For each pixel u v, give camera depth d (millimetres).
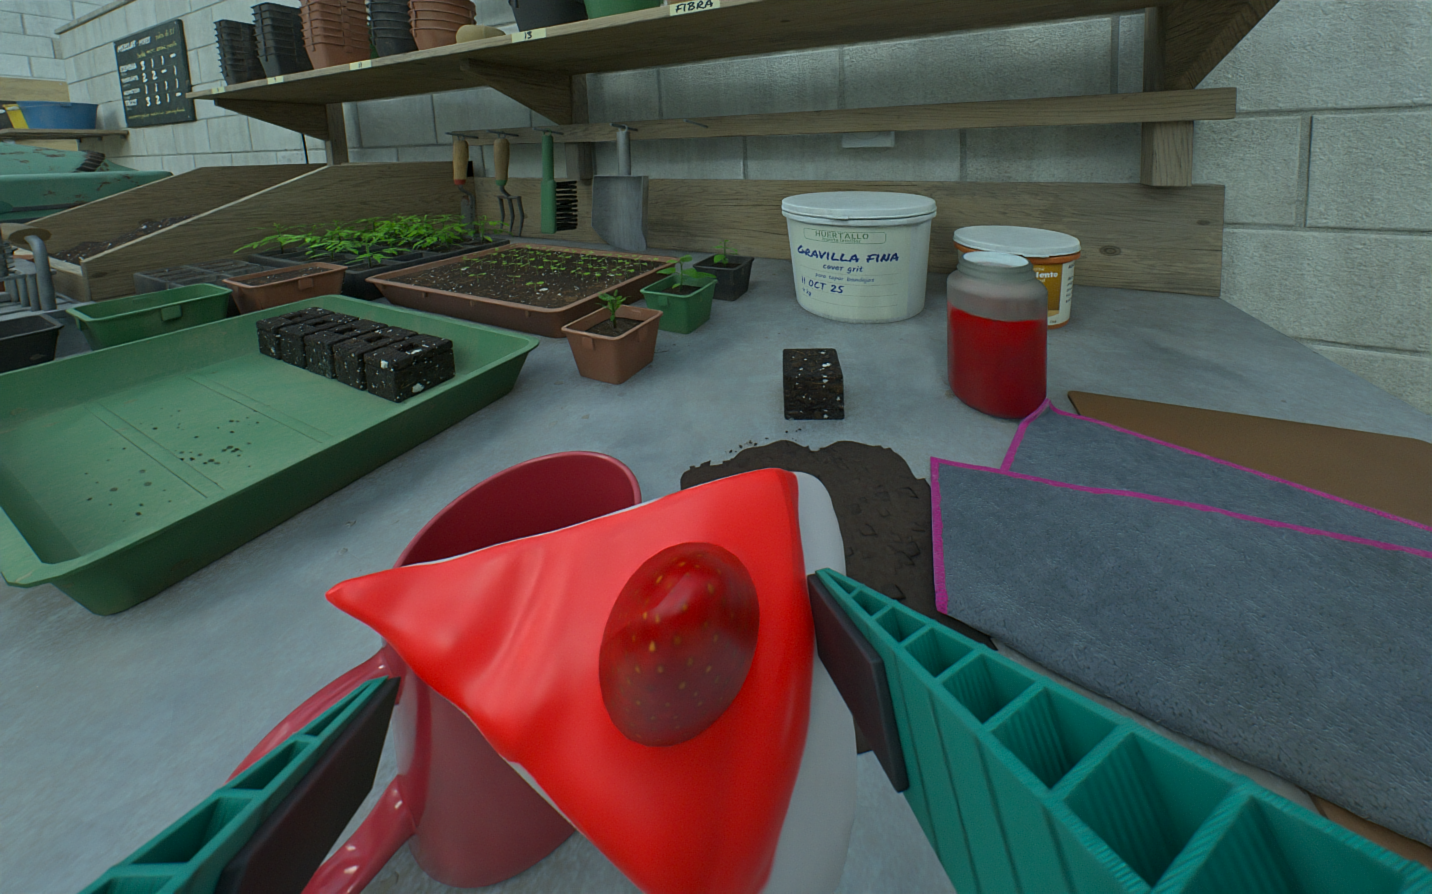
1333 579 195
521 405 355
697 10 506
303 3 901
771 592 80
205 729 157
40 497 264
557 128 914
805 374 327
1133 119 532
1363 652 167
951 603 187
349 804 57
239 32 1081
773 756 64
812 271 521
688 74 881
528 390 377
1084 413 322
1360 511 231
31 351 373
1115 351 423
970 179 692
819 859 65
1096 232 605
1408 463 266
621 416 337
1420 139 501
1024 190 635
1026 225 638
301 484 247
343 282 568
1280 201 553
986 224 659
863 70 743
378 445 281
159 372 406
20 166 1135
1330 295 542
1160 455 276
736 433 314
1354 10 513
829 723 78
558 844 128
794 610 79
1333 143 529
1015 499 246
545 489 192
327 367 396
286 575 214
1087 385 365
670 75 898
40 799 141
